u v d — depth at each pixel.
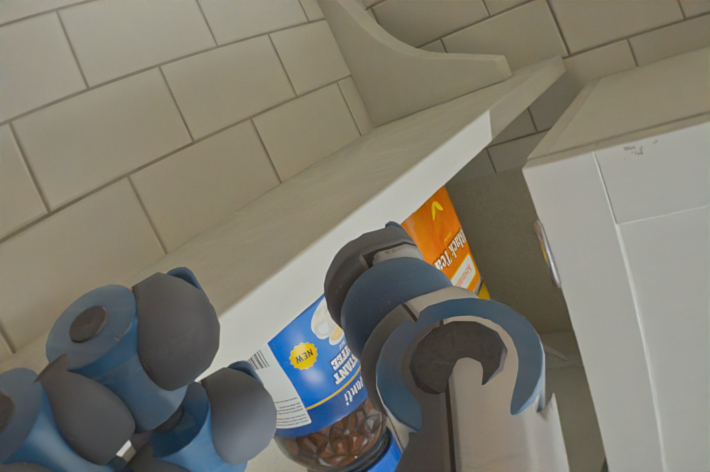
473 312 0.088
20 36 0.371
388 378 0.084
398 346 0.088
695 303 0.349
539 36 0.617
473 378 0.077
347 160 0.489
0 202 0.347
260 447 0.116
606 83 0.545
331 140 0.628
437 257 0.372
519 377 0.076
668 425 0.402
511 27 0.632
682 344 0.368
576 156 0.354
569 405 0.617
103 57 0.428
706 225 0.323
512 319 0.085
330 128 0.630
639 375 0.393
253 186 0.531
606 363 0.407
